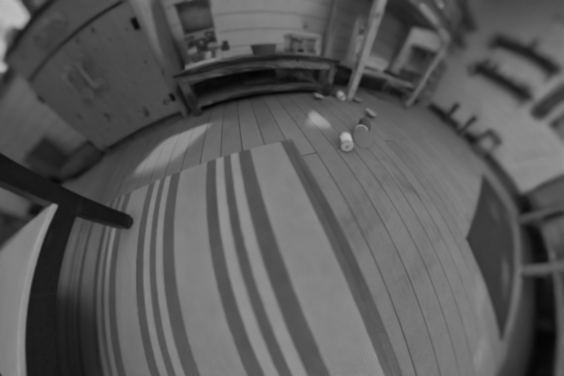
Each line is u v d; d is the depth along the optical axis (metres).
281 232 0.278
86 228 0.193
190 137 0.479
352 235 0.277
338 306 0.187
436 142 0.604
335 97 0.767
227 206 0.307
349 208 0.316
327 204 0.317
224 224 0.281
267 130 0.490
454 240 0.235
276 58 0.463
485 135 0.555
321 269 0.234
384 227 0.284
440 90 1.006
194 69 0.375
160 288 0.176
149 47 0.216
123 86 0.256
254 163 0.386
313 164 0.395
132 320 0.109
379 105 0.805
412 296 0.176
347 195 0.338
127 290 0.146
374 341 0.132
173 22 0.284
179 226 0.267
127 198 0.294
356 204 0.323
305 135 0.477
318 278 0.223
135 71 0.247
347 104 0.709
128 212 0.266
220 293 0.196
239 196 0.324
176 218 0.278
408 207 0.315
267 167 0.378
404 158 0.447
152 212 0.278
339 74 0.941
